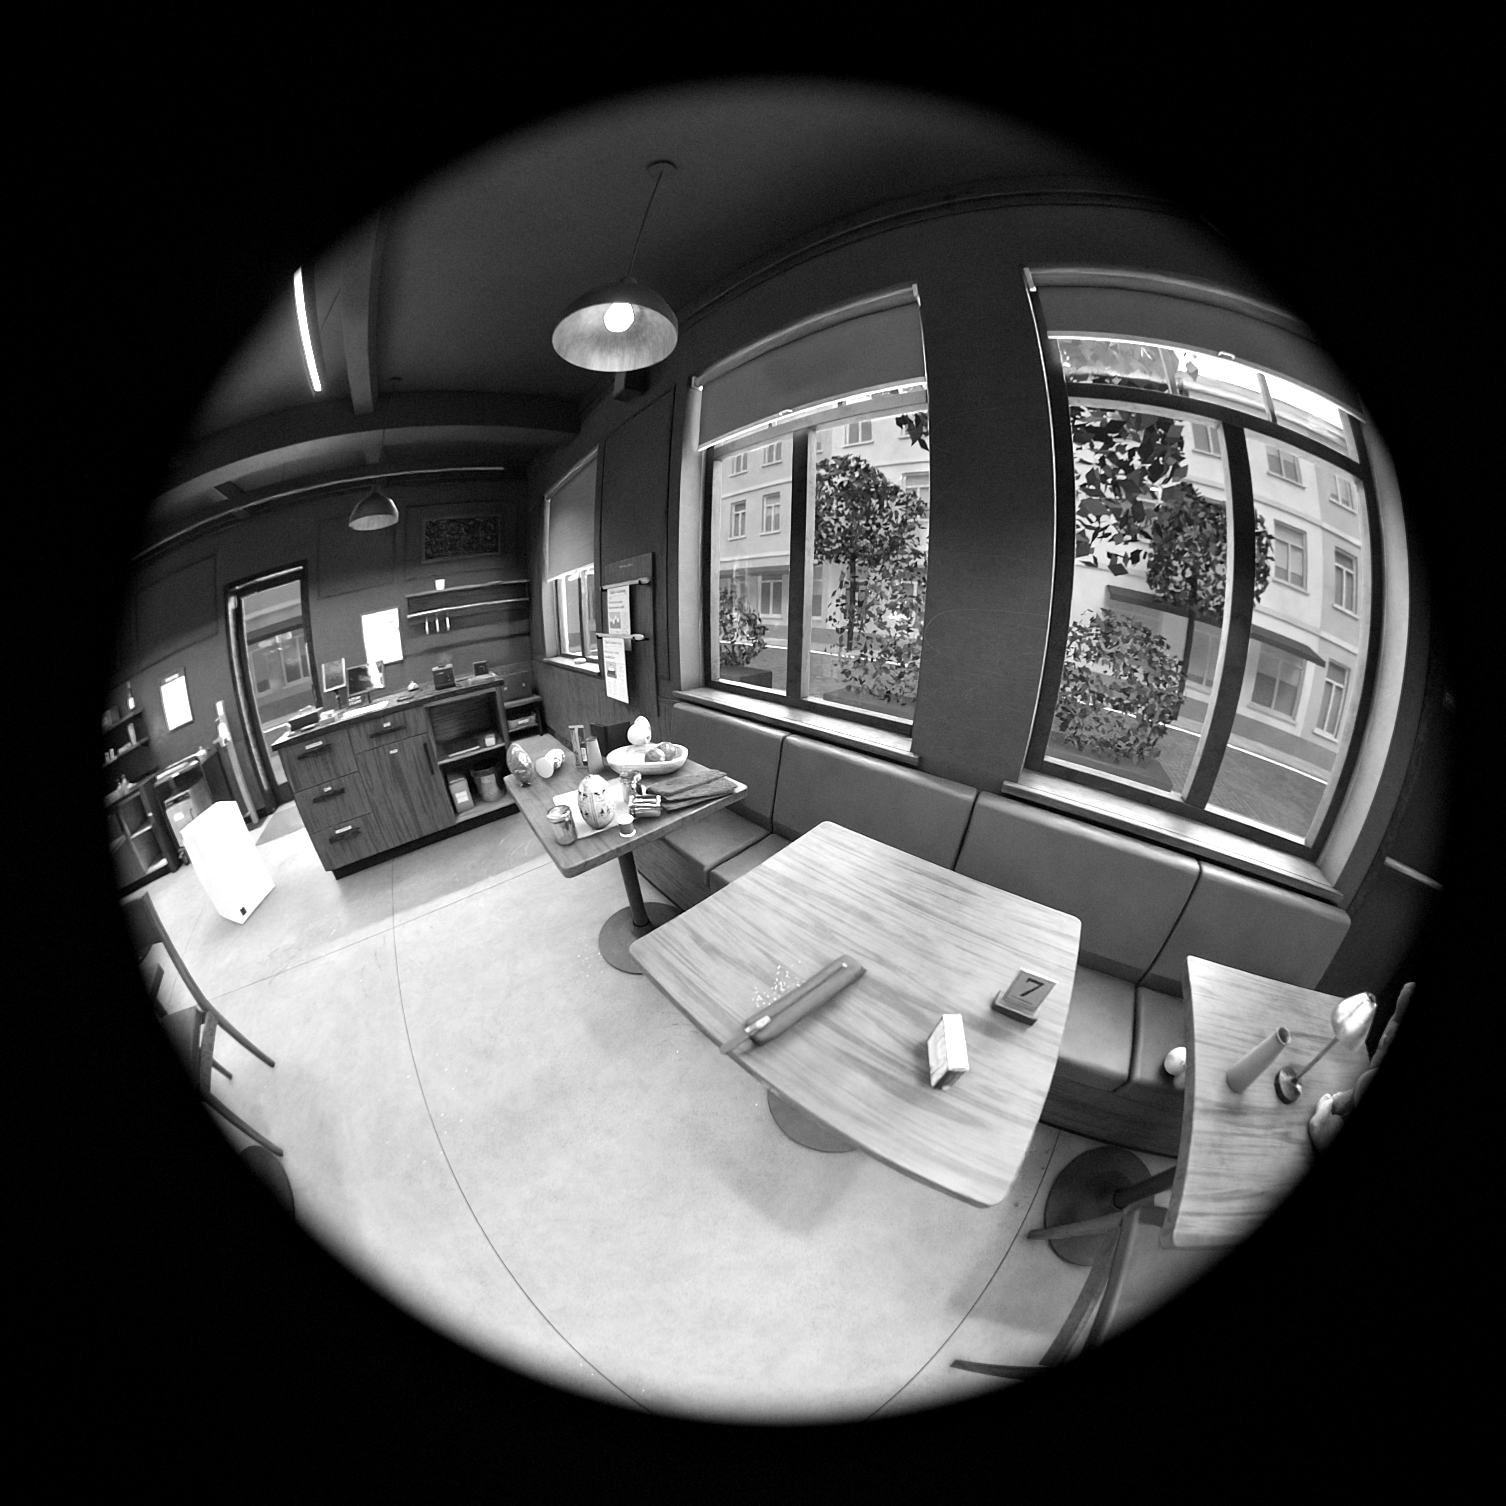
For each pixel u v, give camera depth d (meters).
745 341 1.041
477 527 2.793
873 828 1.183
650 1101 0.802
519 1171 0.464
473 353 0.963
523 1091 0.719
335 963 0.801
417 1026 0.769
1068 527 0.776
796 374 1.048
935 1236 0.383
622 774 1.049
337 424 0.691
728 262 0.800
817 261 0.696
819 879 0.798
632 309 0.555
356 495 1.622
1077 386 0.566
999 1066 0.368
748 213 0.493
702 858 1.305
